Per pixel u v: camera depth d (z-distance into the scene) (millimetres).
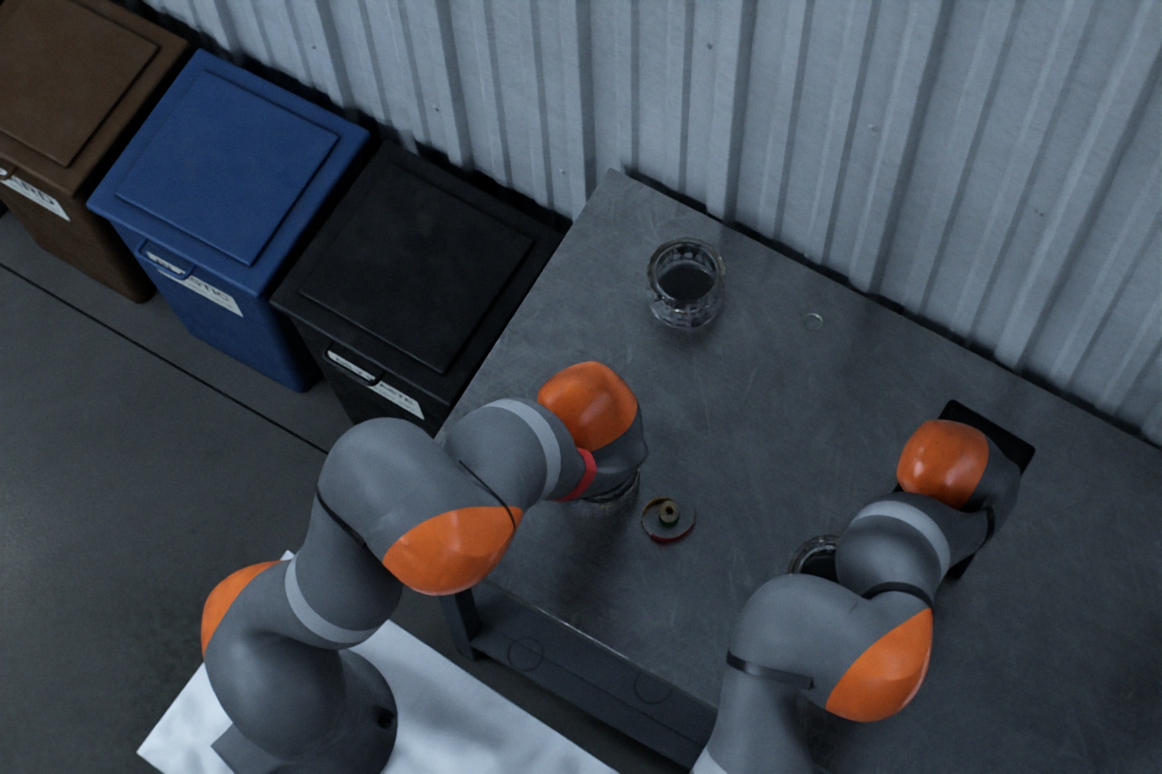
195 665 3784
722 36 2648
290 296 3400
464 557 2137
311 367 3935
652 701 3551
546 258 3414
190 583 3850
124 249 3848
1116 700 2801
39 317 4088
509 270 3396
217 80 3565
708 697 2824
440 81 3263
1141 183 2426
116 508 3916
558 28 2926
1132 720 2788
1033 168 2529
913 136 2616
